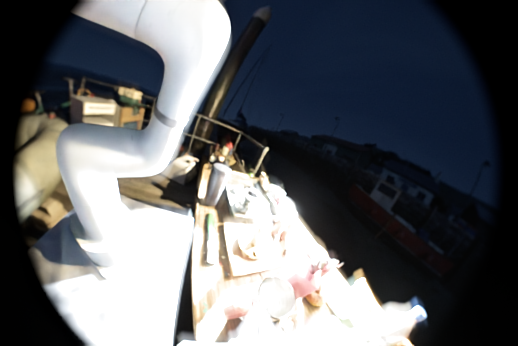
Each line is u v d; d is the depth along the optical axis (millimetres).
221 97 2272
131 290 94
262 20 1603
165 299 119
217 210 470
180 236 266
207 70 94
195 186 1706
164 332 67
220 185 437
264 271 300
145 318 70
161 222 267
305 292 199
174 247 229
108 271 88
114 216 115
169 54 66
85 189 65
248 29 1663
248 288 232
